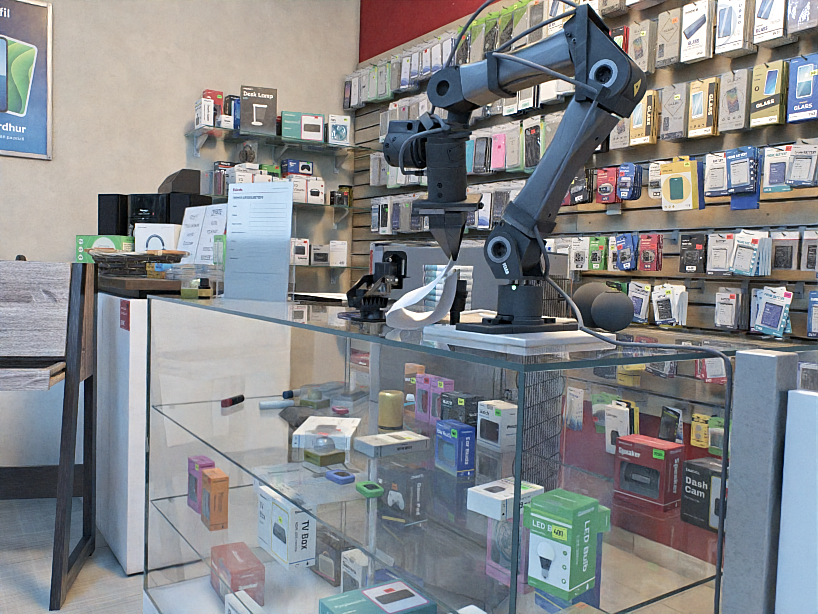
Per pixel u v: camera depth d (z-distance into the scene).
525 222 0.965
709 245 2.300
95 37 3.537
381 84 3.957
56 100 3.456
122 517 2.395
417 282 2.248
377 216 4.011
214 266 2.478
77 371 2.261
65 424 2.204
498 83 0.992
